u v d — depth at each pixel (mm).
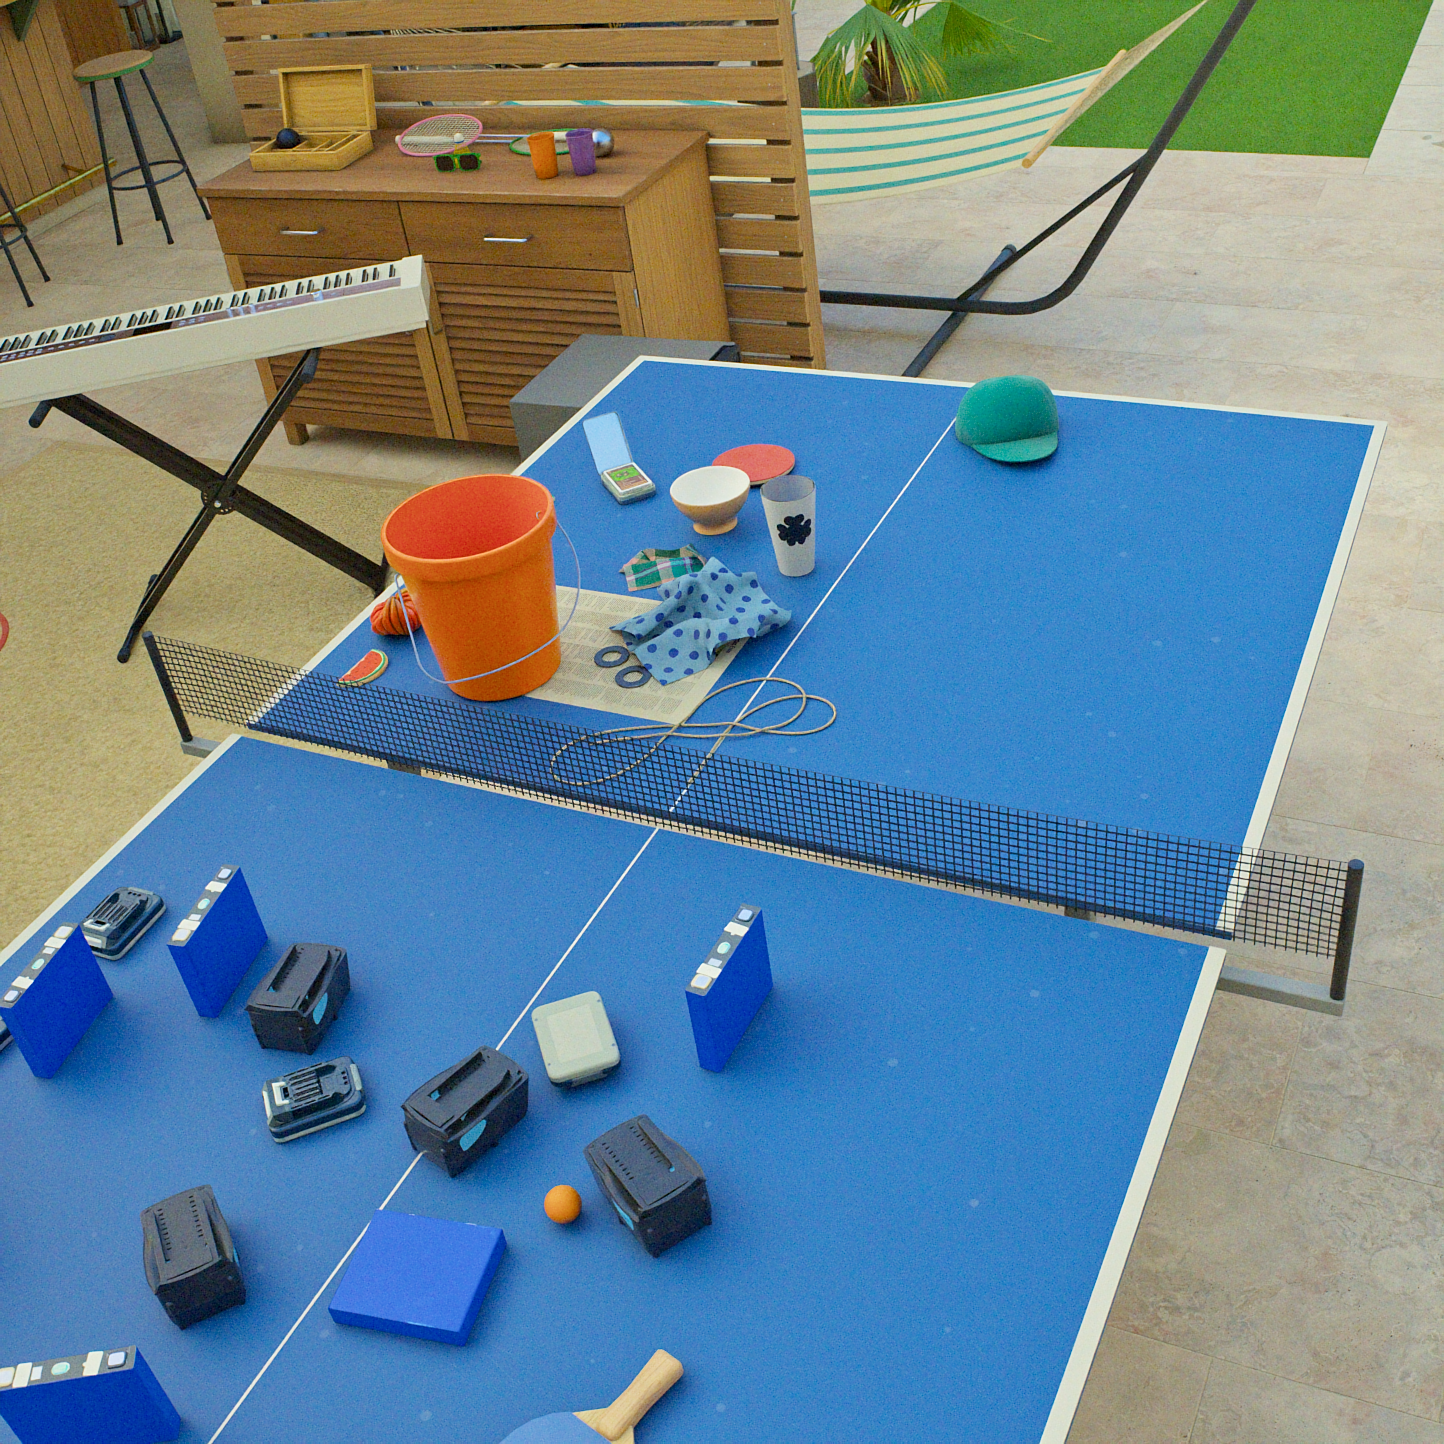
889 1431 1491
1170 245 5590
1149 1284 2423
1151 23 7895
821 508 2880
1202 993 1868
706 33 4271
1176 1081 1772
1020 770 2233
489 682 2500
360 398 4914
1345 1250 2419
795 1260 1655
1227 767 2181
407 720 2523
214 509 4161
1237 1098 2677
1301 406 4546
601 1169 1710
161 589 4289
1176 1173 2576
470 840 2268
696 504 2791
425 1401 1577
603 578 2786
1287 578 2519
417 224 4427
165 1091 1957
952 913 2029
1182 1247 2466
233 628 4330
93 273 6911
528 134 4590
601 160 4341
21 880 3576
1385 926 2937
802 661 2510
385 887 2211
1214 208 5817
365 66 4640
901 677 2443
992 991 1916
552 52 4502
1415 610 3701
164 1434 1565
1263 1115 2642
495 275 4414
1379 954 2885
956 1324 1571
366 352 4802
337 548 4353
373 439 5157
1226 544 2619
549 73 4546
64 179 7547
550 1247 1707
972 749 2284
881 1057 1858
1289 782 3288
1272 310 5072
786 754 2330
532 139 4261
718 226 4602
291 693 2628
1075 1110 1760
